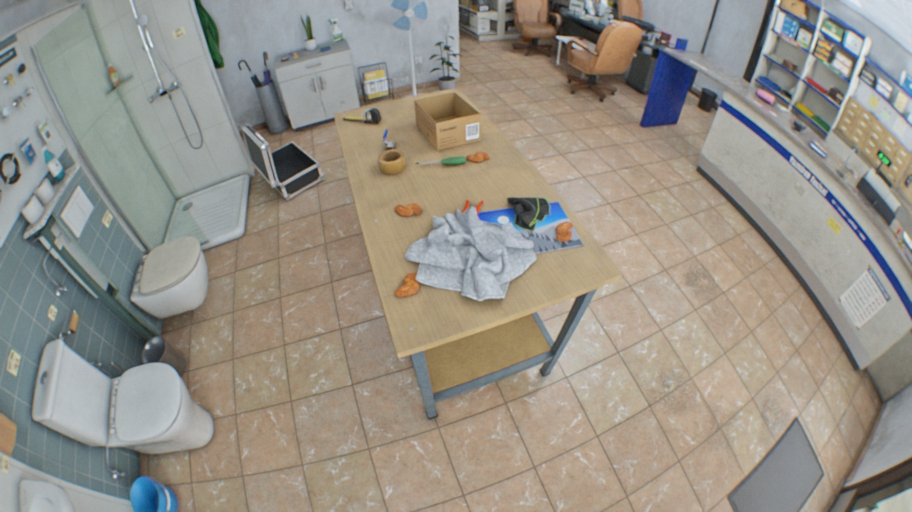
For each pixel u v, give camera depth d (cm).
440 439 148.0
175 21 161.0
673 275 198.5
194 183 262.9
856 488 70.2
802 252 176.2
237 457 139.5
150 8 143.4
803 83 216.1
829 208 143.6
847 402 118.5
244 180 270.9
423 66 357.0
